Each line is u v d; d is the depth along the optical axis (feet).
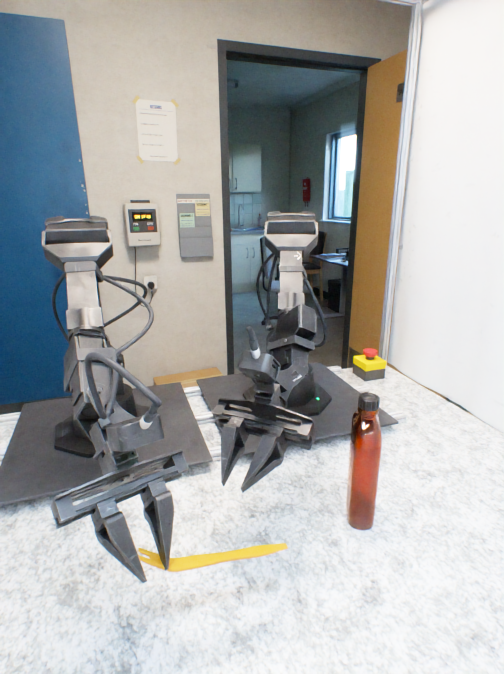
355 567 1.956
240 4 7.388
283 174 21.035
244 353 1.830
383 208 8.506
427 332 3.711
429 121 3.416
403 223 3.903
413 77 3.480
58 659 1.575
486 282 3.076
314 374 3.875
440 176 3.377
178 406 3.291
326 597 1.810
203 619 1.719
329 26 8.012
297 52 7.945
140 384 1.294
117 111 7.224
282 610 1.754
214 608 1.764
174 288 8.477
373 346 9.380
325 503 2.364
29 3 6.414
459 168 3.205
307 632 1.666
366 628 1.680
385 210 8.454
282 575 1.916
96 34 6.808
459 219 3.263
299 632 1.666
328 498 2.403
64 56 6.287
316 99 17.944
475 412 3.295
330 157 17.859
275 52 7.811
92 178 7.394
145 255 8.091
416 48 3.414
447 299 3.470
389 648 1.606
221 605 1.777
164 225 8.047
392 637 1.646
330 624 1.696
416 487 2.492
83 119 7.089
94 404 1.626
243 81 15.791
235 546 2.076
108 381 1.741
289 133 20.532
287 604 1.780
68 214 6.929
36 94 6.319
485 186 3.001
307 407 3.202
